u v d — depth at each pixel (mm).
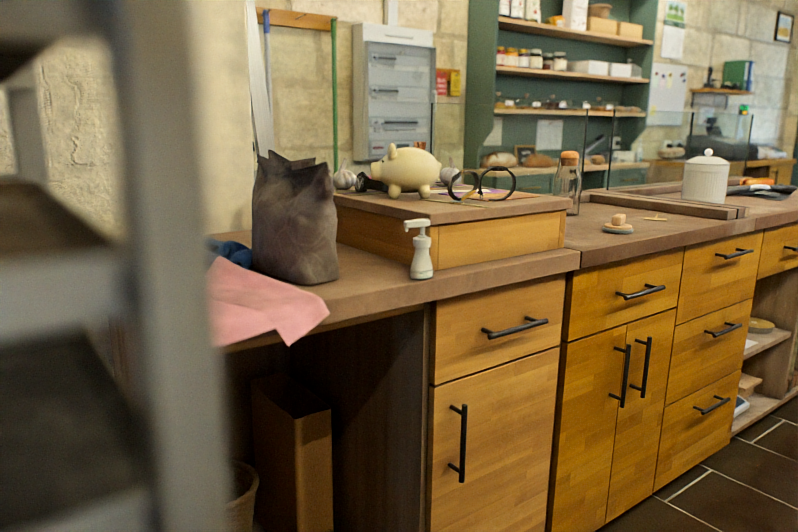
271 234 1023
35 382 378
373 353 1276
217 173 1510
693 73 4849
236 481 1489
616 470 1628
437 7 3209
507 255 1217
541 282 1269
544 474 1422
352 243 1303
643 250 1438
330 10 2836
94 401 354
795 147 6039
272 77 2736
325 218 975
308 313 893
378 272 1093
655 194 2329
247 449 1605
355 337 1328
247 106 1522
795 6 5700
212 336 212
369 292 970
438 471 1194
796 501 1889
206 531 226
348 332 1350
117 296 214
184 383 209
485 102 3318
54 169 1299
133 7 176
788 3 5599
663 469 1801
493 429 1272
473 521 1295
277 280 1033
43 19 184
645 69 4129
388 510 1315
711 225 1635
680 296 1646
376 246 1229
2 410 341
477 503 1290
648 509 1850
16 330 197
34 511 254
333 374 1436
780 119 5973
